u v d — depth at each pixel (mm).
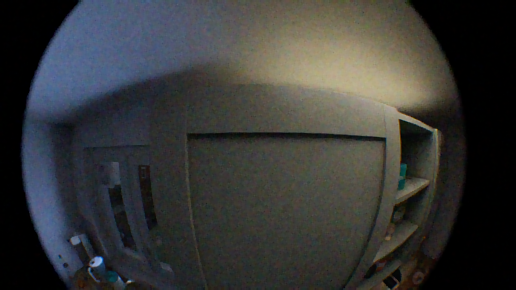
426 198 191
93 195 613
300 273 190
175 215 189
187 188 188
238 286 195
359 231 185
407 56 107
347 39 180
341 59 261
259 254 193
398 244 199
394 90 297
